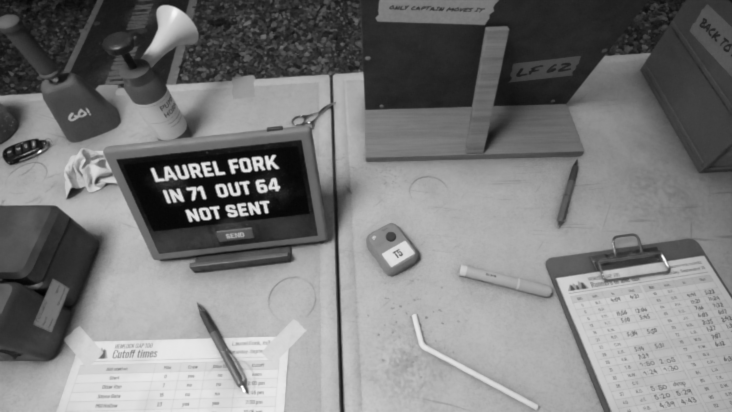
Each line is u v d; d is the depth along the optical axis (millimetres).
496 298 566
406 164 693
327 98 782
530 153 683
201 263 583
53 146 737
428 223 632
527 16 537
